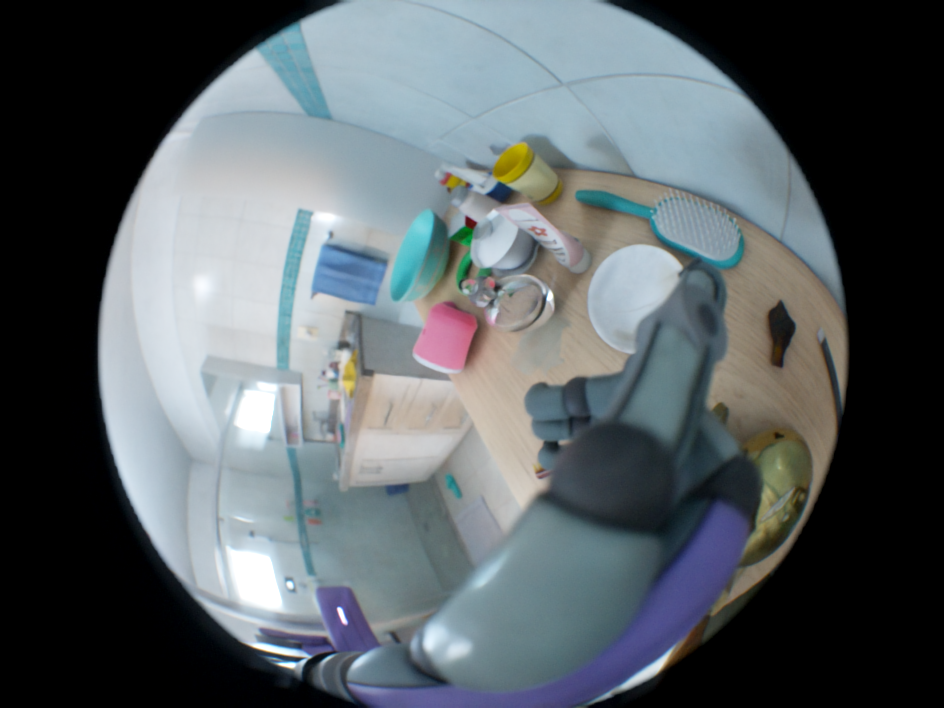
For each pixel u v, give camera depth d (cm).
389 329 120.7
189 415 81.2
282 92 11.9
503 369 33.7
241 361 93.7
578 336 24.8
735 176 5.7
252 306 83.2
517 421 30.0
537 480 25.5
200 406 85.6
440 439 139.9
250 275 74.6
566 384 7.2
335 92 17.6
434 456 151.6
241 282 73.3
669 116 6.3
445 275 53.7
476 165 48.8
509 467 29.5
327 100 20.6
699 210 11.8
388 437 116.5
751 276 9.0
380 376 90.0
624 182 20.0
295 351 110.2
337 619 15.0
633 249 18.1
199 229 42.9
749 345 9.5
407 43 6.9
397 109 25.7
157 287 34.1
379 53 8.3
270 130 24.2
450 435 139.9
